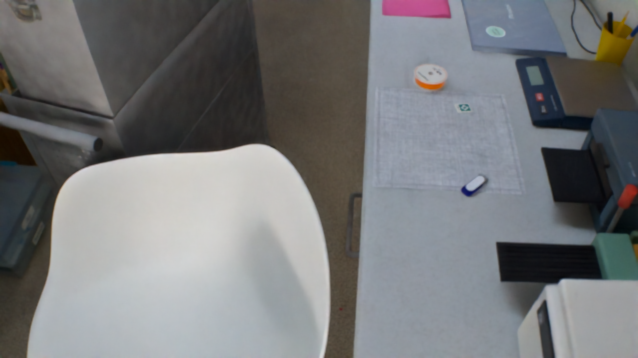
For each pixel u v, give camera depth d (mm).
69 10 806
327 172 1889
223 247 1100
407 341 698
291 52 2374
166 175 1015
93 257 1093
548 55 1109
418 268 773
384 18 1218
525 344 643
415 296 743
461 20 1213
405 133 958
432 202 854
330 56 2347
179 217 1094
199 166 990
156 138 1150
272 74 2270
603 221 771
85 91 954
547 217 827
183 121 1246
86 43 853
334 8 2624
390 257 787
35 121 986
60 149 1131
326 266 706
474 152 924
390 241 806
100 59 899
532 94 1002
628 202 662
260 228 970
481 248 793
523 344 651
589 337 524
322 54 2358
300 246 811
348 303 1548
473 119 981
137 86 1032
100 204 1018
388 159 917
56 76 950
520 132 958
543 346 566
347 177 1872
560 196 781
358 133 2016
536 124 961
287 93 2182
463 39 1159
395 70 1084
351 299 1557
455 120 979
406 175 892
